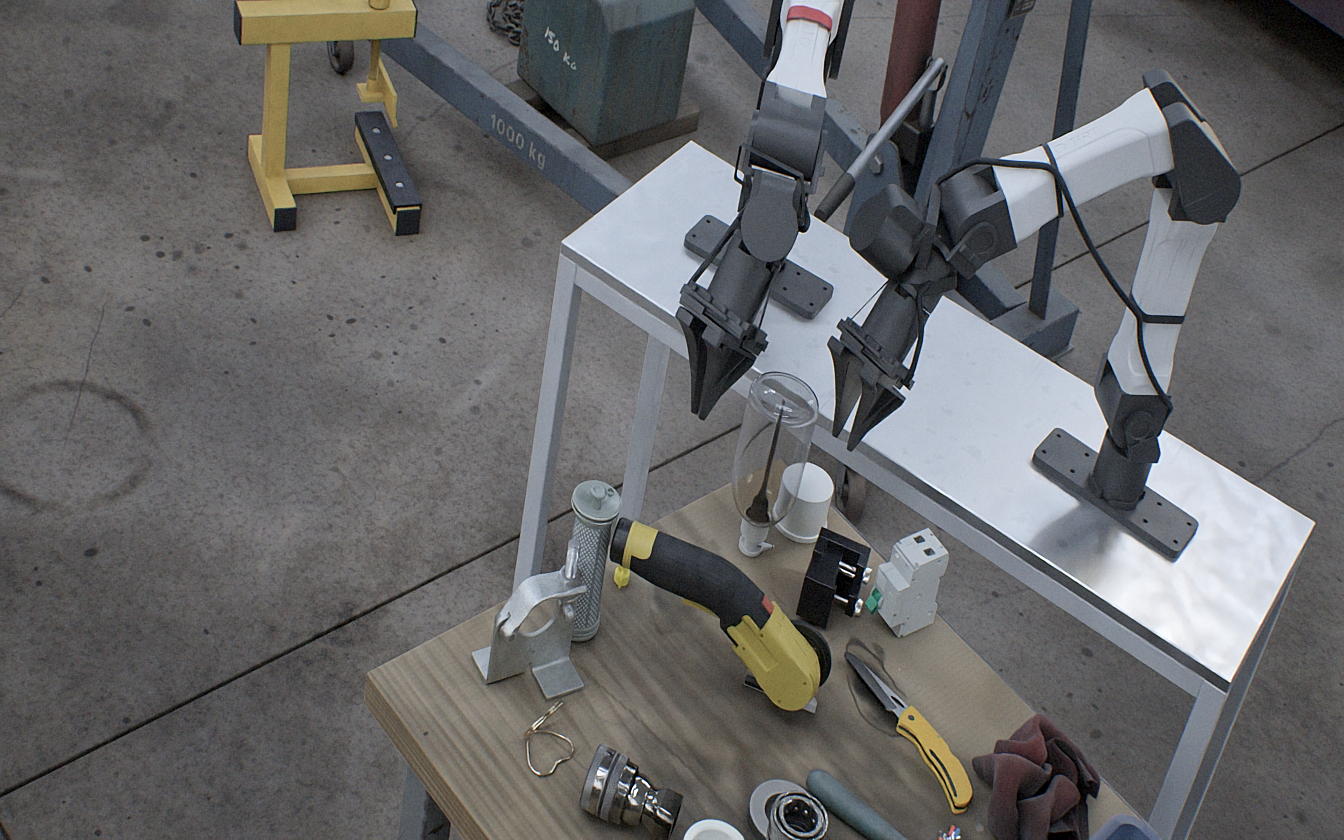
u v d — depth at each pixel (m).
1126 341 2.174
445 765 1.824
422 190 4.080
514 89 4.343
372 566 3.274
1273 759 3.369
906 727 1.959
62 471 3.291
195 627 3.102
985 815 1.912
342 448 3.466
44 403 3.400
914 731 1.954
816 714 1.963
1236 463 3.955
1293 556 2.286
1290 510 2.348
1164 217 2.086
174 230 3.818
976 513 2.230
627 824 1.816
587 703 1.913
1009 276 4.283
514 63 4.513
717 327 1.919
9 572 3.109
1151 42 5.217
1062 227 4.470
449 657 1.921
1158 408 2.197
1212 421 4.042
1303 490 3.934
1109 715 3.366
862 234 2.043
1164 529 2.258
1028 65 4.994
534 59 4.314
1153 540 2.247
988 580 3.554
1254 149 4.905
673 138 4.418
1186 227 2.069
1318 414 4.134
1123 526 2.265
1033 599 3.541
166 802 2.853
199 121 4.098
